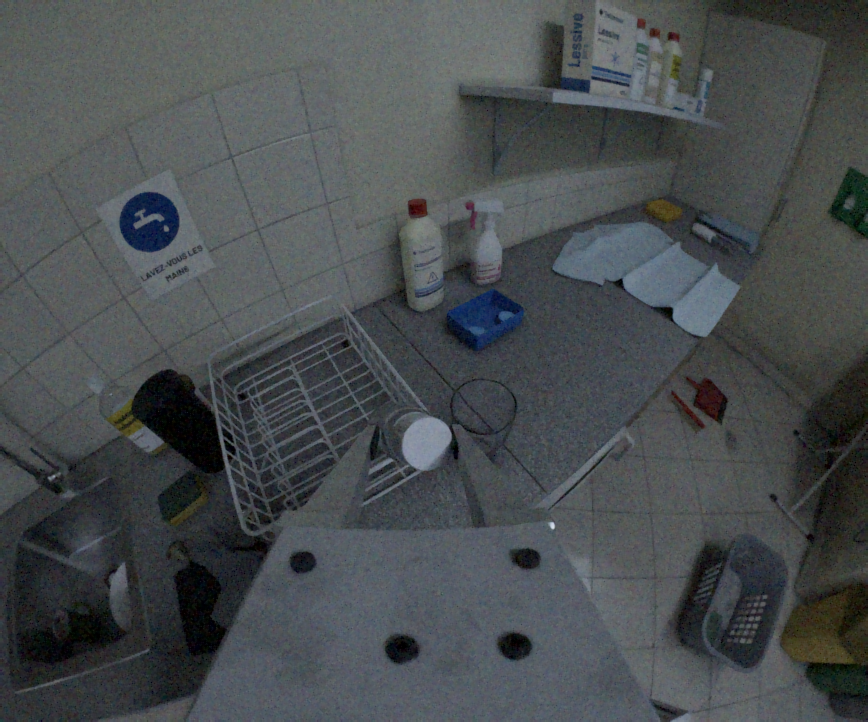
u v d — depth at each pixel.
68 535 0.496
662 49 0.540
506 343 0.698
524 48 0.544
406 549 0.075
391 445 0.191
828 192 0.812
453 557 0.072
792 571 0.824
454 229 0.818
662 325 0.707
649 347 0.661
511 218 0.902
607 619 0.945
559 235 1.029
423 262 0.682
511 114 0.665
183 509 0.453
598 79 0.522
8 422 0.370
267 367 0.703
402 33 0.424
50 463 0.435
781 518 1.008
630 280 0.812
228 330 0.639
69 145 0.252
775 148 0.773
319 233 0.627
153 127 0.323
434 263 0.703
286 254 0.614
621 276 0.838
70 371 0.441
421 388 0.634
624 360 0.642
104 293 0.423
